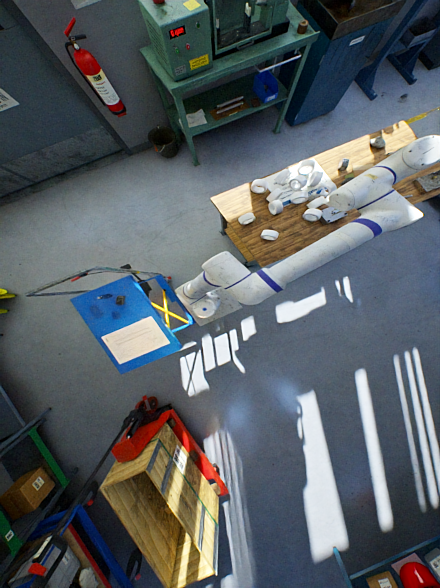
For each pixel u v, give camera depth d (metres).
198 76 1.176
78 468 1.814
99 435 1.832
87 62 1.094
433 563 1.535
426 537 1.774
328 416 1.842
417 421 1.839
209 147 2.012
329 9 1.236
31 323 1.899
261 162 2.002
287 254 1.076
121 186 1.986
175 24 0.920
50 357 1.878
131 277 1.183
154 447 1.390
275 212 1.026
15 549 1.280
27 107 1.339
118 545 1.771
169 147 1.830
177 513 1.230
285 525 1.781
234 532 1.778
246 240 1.082
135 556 1.702
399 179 0.459
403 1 1.194
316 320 1.899
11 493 1.483
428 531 1.777
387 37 1.861
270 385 1.860
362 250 1.943
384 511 1.788
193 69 1.143
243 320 1.900
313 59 1.419
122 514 1.238
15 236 1.954
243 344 1.885
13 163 1.680
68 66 1.157
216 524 1.422
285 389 1.858
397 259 1.937
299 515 1.787
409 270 1.930
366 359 1.875
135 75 1.337
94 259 1.939
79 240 1.951
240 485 1.803
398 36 1.605
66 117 1.497
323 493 1.799
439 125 2.026
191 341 1.887
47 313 1.905
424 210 1.968
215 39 1.036
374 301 1.911
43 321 1.900
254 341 1.887
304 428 1.835
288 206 1.094
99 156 1.964
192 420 1.840
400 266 1.932
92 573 1.422
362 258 1.938
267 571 1.757
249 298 0.541
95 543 1.525
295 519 1.785
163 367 1.872
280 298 1.913
